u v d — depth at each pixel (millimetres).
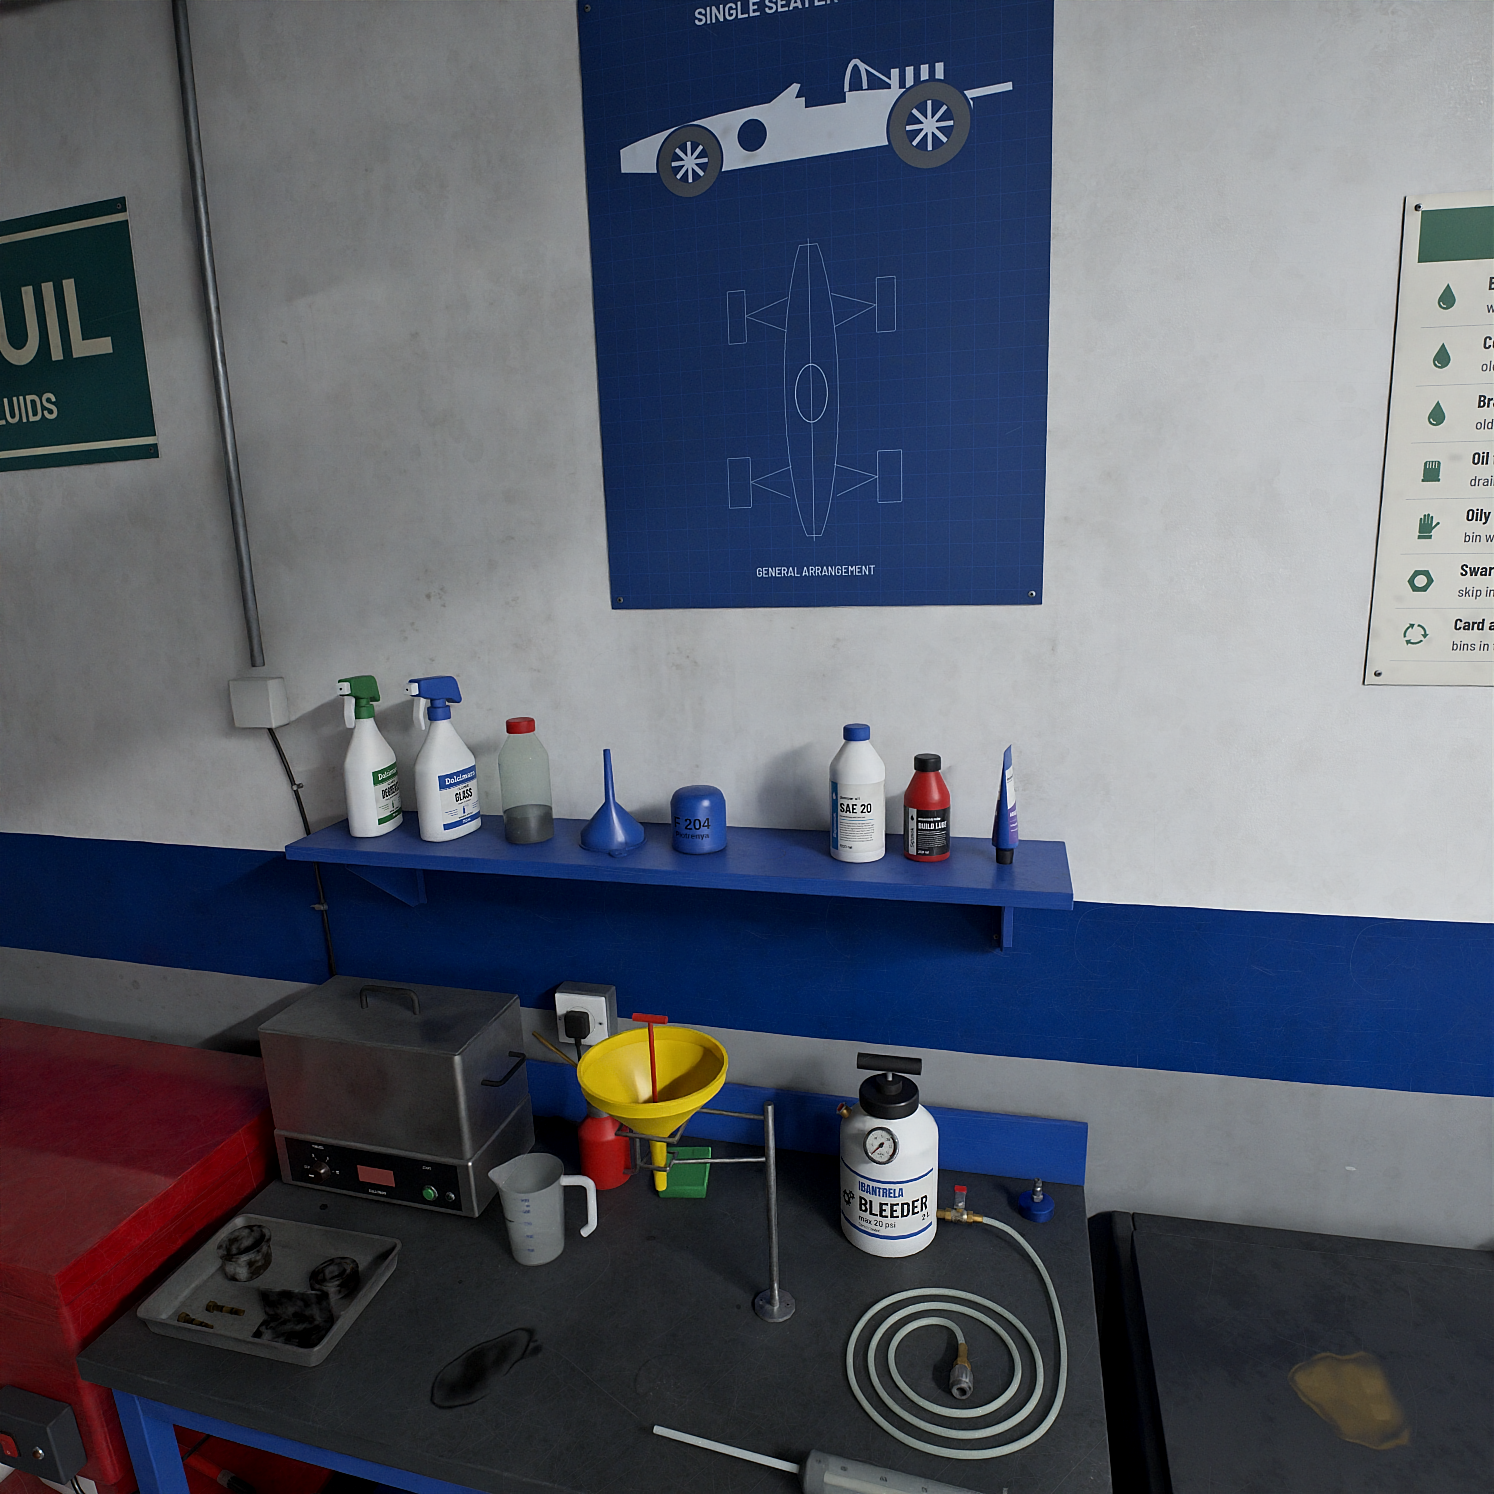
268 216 1417
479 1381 1102
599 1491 966
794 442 1294
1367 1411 1015
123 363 1534
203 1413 1095
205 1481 1689
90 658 1689
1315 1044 1297
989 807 1340
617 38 1235
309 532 1517
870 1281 1240
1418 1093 1275
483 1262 1293
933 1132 1280
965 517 1260
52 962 1885
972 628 1292
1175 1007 1335
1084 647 1261
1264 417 1149
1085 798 1304
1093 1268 1455
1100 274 1160
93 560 1640
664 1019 1110
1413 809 1202
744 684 1391
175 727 1672
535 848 1369
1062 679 1277
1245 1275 1221
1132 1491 1078
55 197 1504
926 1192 1273
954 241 1190
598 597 1418
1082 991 1364
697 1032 1199
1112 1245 1373
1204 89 1088
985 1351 1123
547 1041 1487
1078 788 1303
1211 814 1266
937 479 1259
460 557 1460
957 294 1203
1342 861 1237
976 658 1300
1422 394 1098
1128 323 1164
